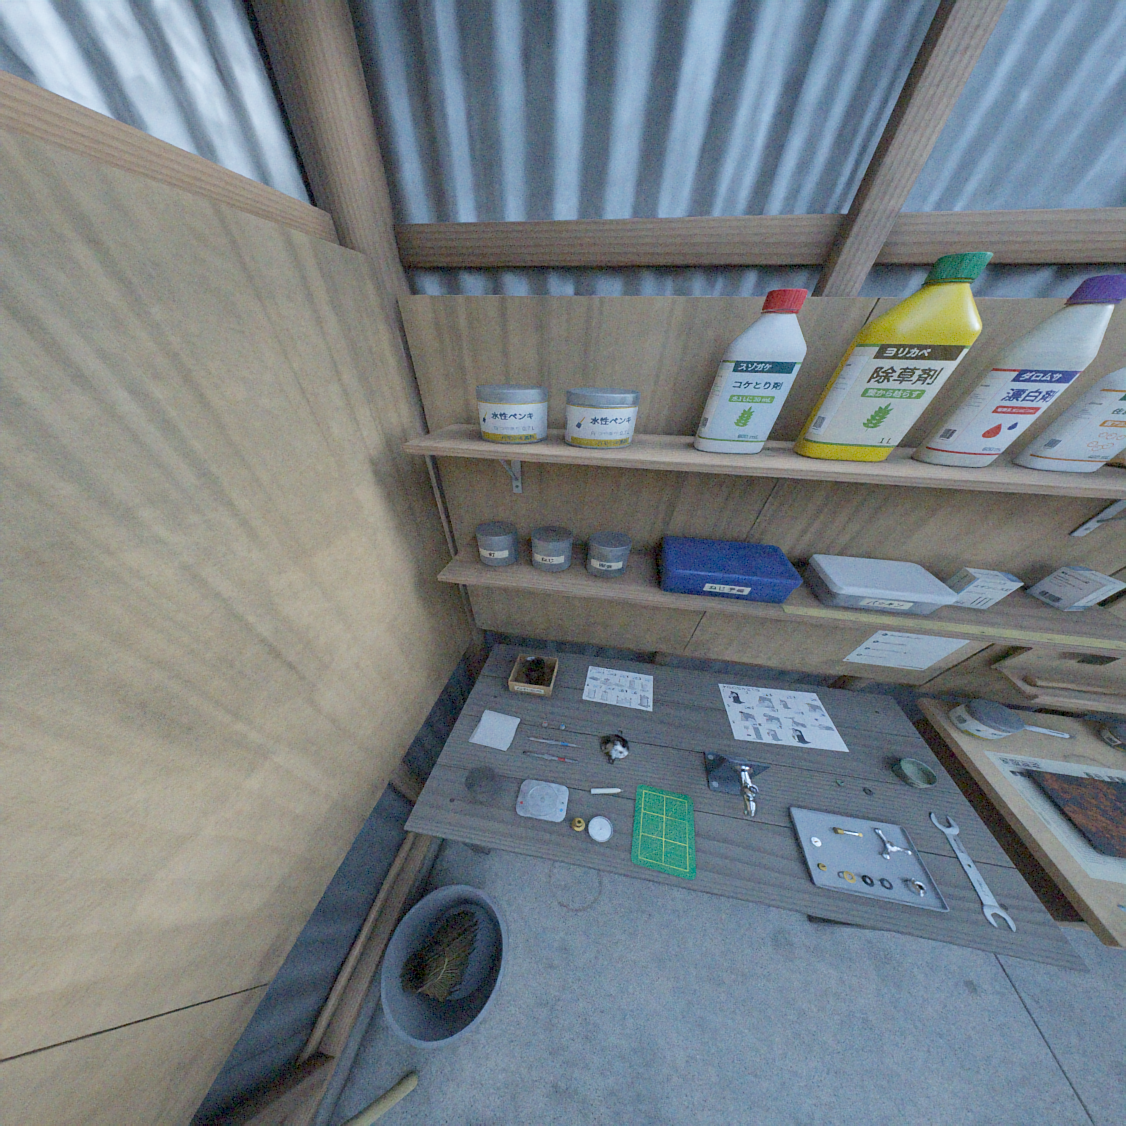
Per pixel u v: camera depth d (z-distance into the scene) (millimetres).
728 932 1138
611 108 447
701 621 1022
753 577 643
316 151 464
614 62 422
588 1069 916
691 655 1247
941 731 1030
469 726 1012
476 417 689
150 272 293
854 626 649
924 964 1086
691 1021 985
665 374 583
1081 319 383
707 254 512
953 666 990
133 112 332
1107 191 431
